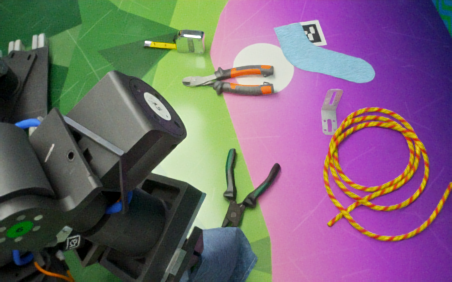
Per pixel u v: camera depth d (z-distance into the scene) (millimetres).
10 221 222
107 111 278
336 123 845
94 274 744
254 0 986
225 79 899
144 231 337
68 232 449
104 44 952
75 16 993
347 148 825
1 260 406
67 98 898
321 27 947
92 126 281
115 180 287
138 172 294
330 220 762
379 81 884
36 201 232
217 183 808
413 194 779
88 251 567
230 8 978
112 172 276
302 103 869
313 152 825
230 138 844
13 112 846
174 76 908
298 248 750
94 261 562
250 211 783
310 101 870
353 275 724
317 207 780
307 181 801
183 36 876
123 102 274
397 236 740
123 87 279
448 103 856
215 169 819
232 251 649
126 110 272
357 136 834
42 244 272
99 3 1006
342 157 818
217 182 808
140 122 267
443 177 789
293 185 799
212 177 813
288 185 800
